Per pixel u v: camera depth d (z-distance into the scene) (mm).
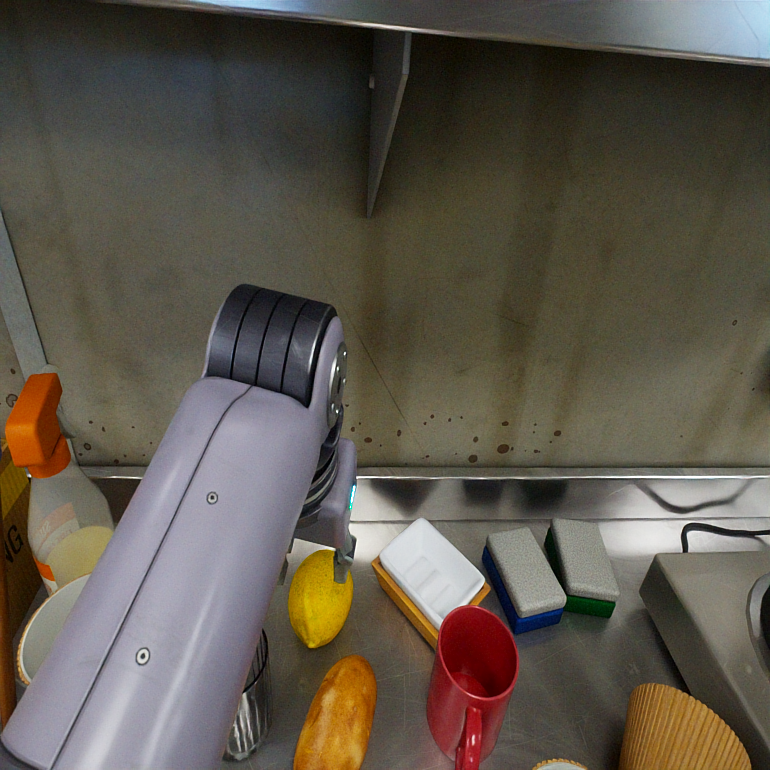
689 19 212
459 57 448
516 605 558
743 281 580
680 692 429
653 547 686
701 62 467
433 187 500
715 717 411
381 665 532
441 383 613
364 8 200
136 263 512
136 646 141
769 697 457
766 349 629
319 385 228
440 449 662
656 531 709
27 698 137
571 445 678
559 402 642
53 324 536
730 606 529
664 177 515
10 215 481
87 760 124
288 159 477
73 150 458
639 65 463
